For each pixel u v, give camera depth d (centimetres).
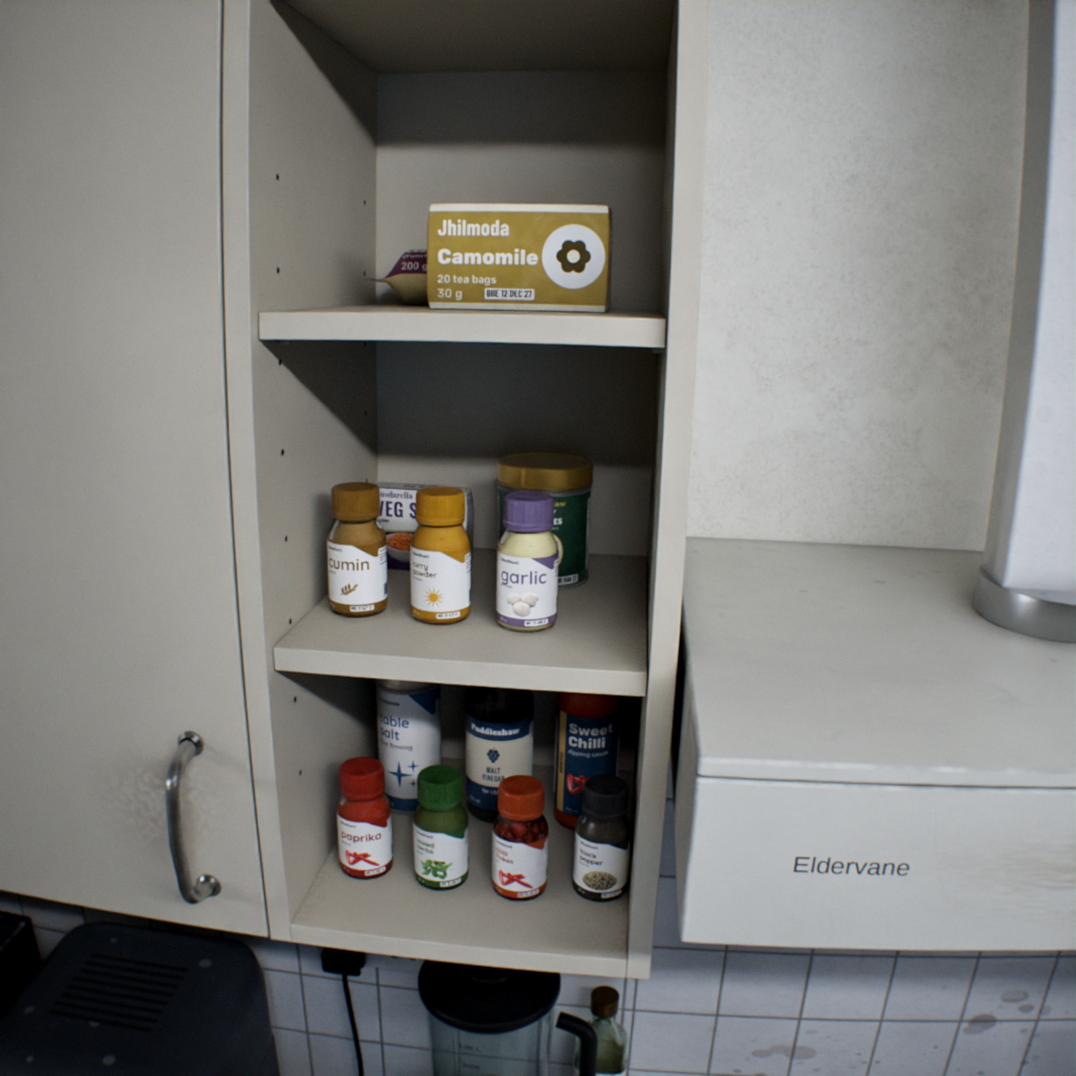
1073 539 65.5
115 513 63.8
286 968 111.1
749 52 80.1
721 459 90.0
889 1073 105.4
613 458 89.3
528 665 64.4
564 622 72.7
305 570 72.8
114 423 62.1
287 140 62.8
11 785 71.2
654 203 82.9
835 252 83.8
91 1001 90.5
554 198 83.8
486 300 66.6
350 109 75.8
